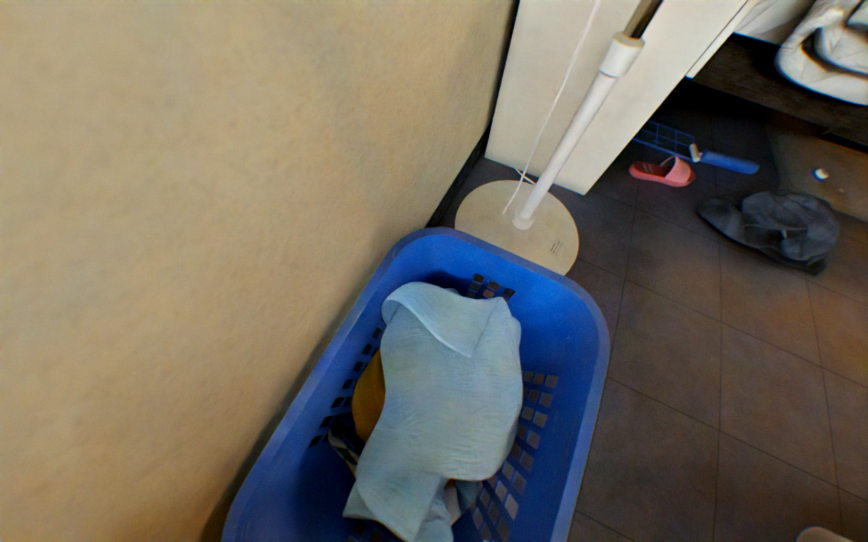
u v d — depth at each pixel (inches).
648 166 32.09
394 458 10.66
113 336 4.83
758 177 33.15
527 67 21.93
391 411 12.54
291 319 10.72
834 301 25.02
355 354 15.10
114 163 3.86
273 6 4.96
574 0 16.65
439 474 10.05
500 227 26.97
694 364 22.41
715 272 26.56
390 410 12.59
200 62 4.32
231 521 9.91
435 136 16.80
